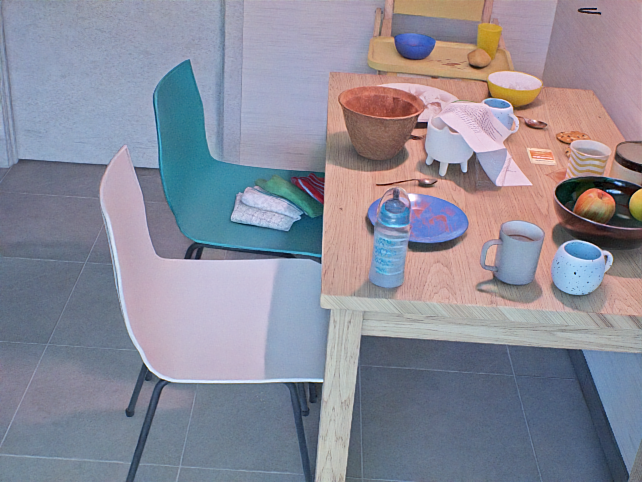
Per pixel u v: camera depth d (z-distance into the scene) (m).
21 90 3.520
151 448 2.315
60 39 3.414
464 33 3.308
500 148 1.987
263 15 3.291
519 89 2.528
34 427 2.353
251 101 3.458
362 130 2.051
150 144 3.622
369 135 2.052
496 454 2.380
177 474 2.246
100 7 3.350
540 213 1.942
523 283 1.681
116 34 3.400
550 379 2.669
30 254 3.069
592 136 2.328
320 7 3.272
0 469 2.220
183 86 2.462
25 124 3.591
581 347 1.711
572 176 2.019
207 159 2.617
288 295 2.134
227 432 2.385
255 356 1.927
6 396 2.449
